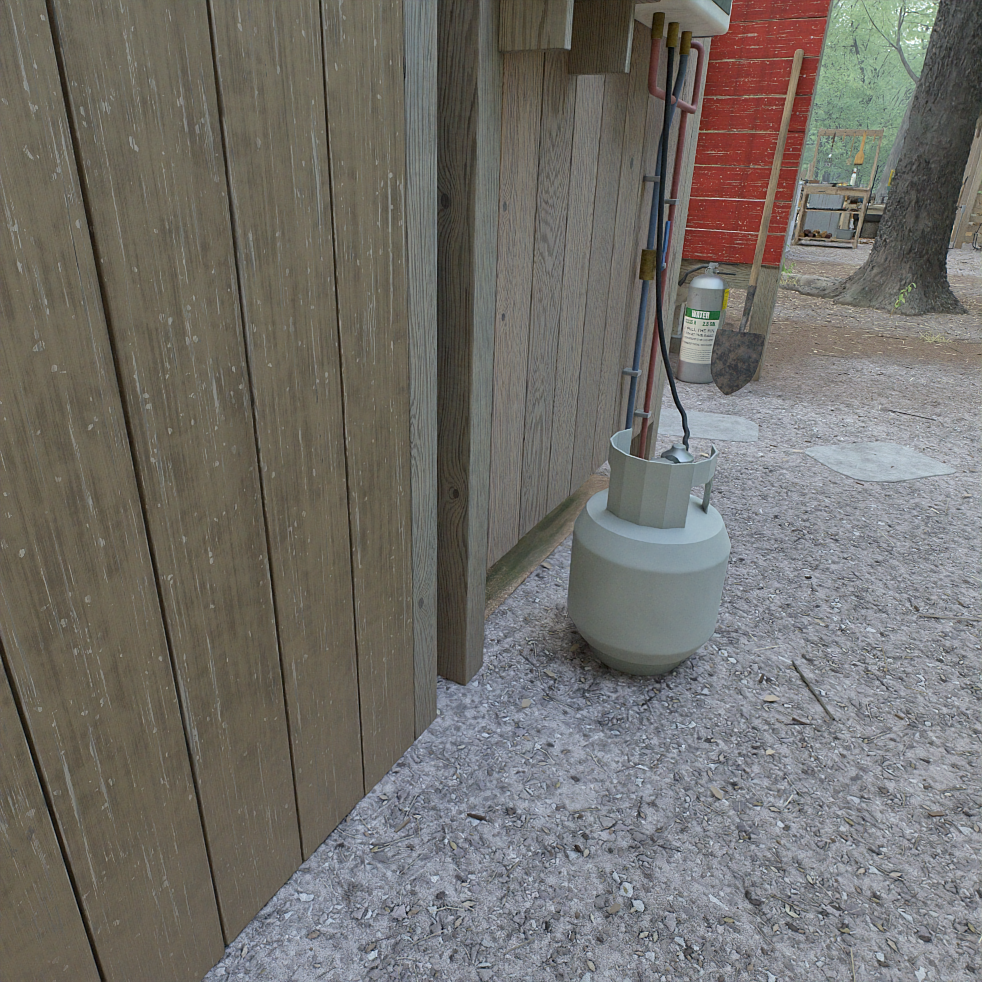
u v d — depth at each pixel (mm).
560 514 2053
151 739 703
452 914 945
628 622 1307
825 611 1642
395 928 925
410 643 1129
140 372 602
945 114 5095
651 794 1139
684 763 1201
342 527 902
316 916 936
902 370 3810
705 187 3304
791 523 2059
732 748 1237
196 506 687
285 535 810
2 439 516
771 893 987
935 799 1148
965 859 1047
